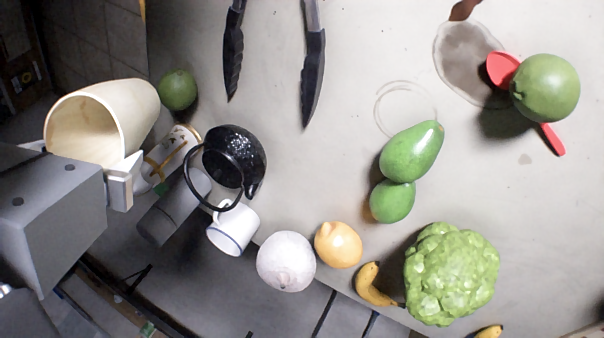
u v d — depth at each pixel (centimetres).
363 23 31.1
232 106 48.2
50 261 12.2
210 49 42.6
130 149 23.0
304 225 60.3
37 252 11.1
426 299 35.9
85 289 162.2
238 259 205.2
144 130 26.0
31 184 12.9
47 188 13.0
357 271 62.8
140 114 24.9
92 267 141.7
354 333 191.8
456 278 34.4
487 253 37.5
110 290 163.1
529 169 32.0
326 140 44.1
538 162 30.9
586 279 36.5
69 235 13.8
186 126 55.9
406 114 35.8
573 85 20.3
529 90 22.2
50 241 12.2
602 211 29.4
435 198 41.6
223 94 47.3
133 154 22.9
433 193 41.2
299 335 183.3
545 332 48.9
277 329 182.5
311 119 42.8
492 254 37.3
